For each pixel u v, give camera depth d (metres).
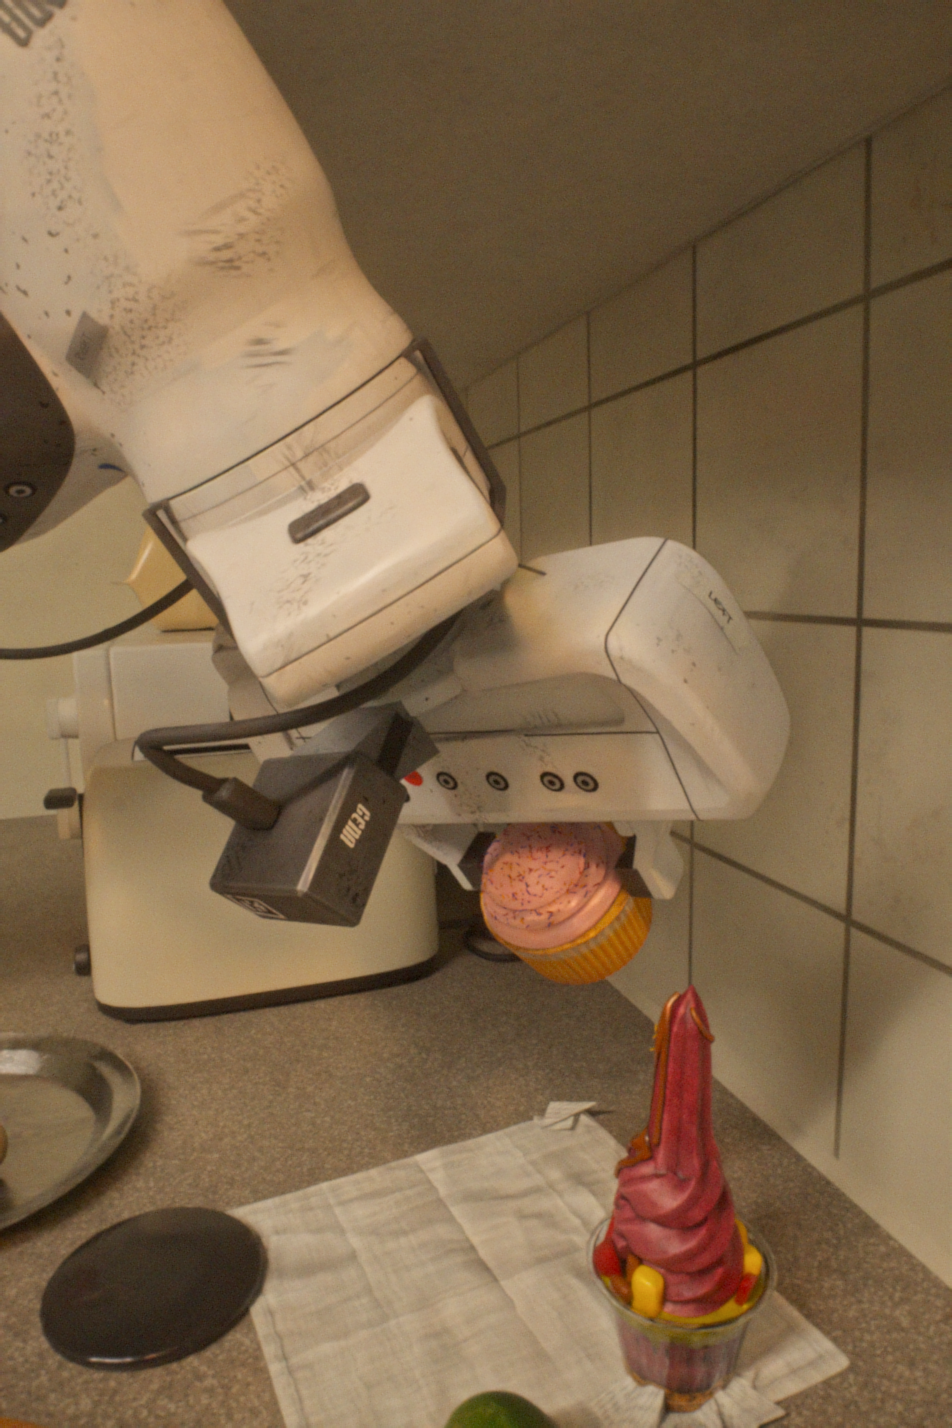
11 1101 0.569
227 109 0.202
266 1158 0.511
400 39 0.327
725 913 0.573
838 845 0.468
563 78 0.357
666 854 0.316
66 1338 0.377
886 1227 0.440
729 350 0.526
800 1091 0.511
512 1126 0.536
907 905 0.425
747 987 0.555
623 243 0.546
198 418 0.222
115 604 1.304
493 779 0.297
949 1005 0.404
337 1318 0.395
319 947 0.693
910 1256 0.421
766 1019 0.538
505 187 0.461
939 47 0.335
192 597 1.006
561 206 0.488
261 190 0.208
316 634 0.200
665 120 0.393
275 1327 0.390
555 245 0.547
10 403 0.226
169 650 0.836
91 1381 0.364
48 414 0.230
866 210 0.415
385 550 0.200
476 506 0.200
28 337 0.223
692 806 0.262
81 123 0.190
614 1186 0.479
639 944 0.342
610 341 0.662
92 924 0.667
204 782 0.239
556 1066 0.601
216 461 0.225
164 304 0.208
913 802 0.417
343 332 0.227
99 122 0.190
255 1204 0.471
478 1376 0.363
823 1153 0.492
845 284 0.433
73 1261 0.423
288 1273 0.422
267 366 0.219
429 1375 0.364
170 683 0.840
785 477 0.487
